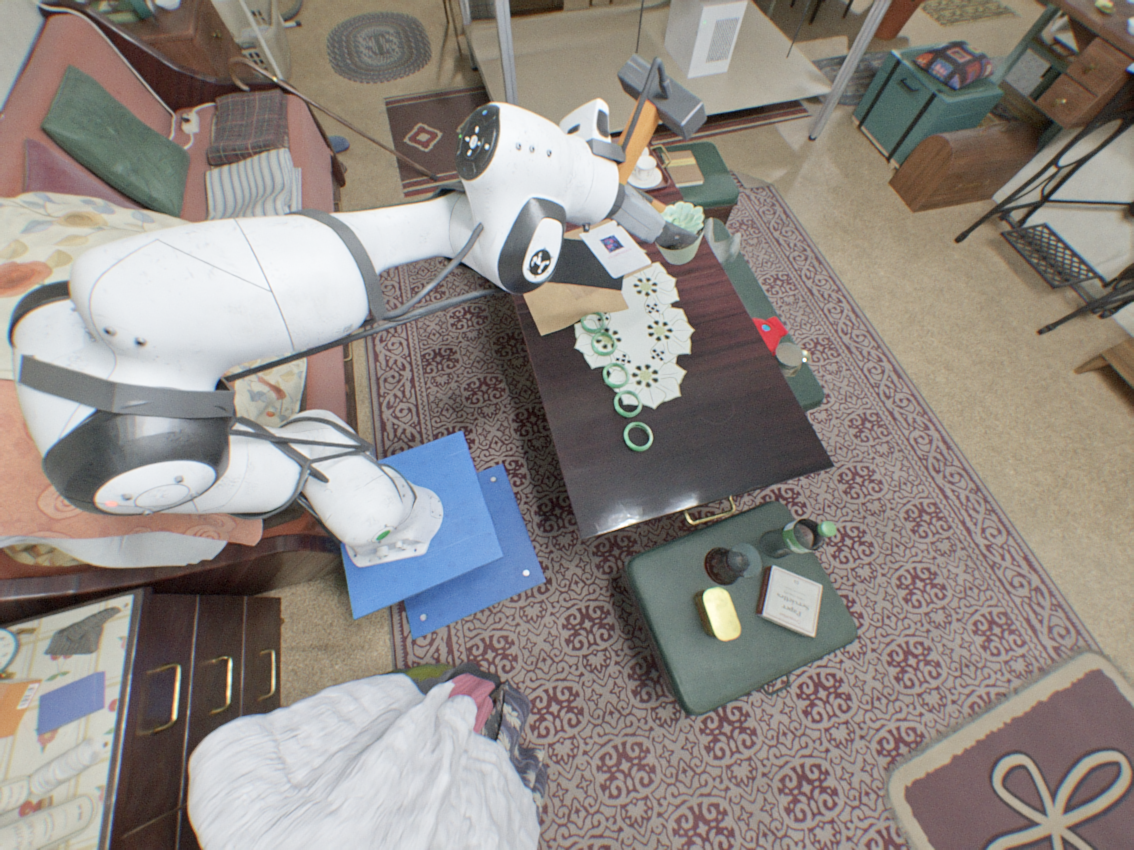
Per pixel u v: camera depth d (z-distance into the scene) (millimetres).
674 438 941
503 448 1559
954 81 1944
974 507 1487
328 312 347
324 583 1362
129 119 1336
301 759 526
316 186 1652
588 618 1323
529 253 447
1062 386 1707
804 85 2172
